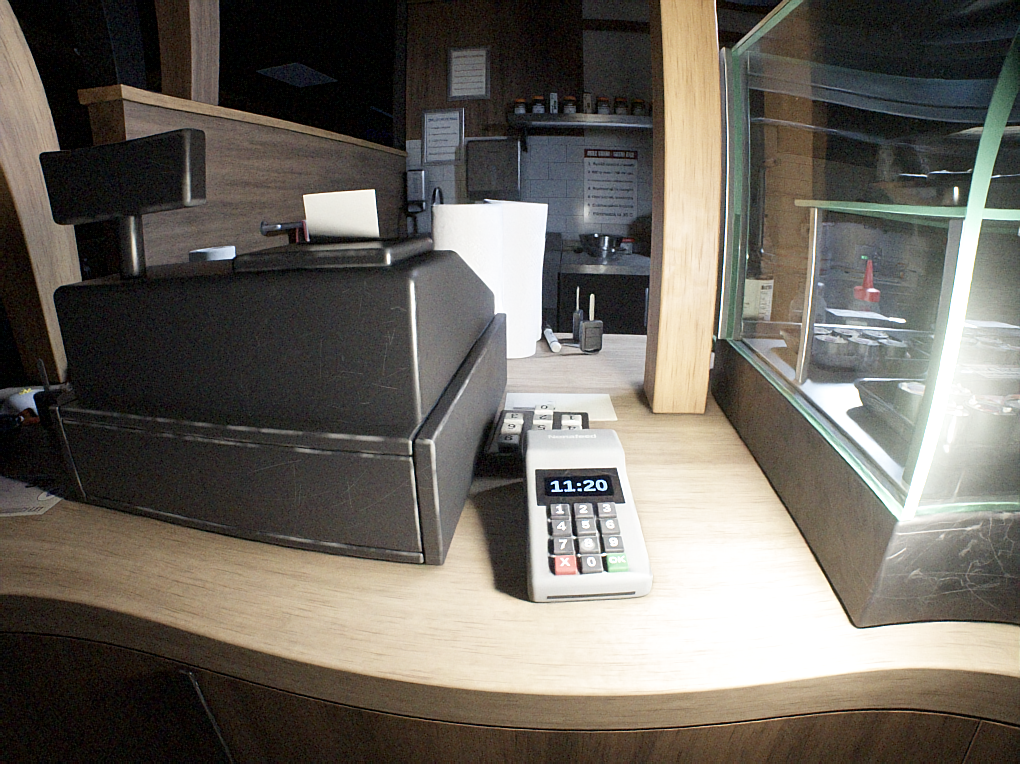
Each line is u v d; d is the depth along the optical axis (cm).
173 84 106.4
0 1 60.3
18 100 61.2
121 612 27.1
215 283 32.5
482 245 69.9
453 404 37.9
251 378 34.1
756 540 37.0
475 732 26.4
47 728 32.2
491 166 278.9
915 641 24.4
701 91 50.7
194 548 34.7
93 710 31.1
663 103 52.1
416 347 32.6
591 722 25.3
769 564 34.0
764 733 25.1
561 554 32.9
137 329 34.0
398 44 281.7
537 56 269.9
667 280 57.2
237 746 30.4
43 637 29.0
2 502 37.5
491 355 55.8
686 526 39.7
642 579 31.3
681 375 60.2
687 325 58.5
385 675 25.5
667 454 51.9
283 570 33.7
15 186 61.0
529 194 294.1
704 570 34.2
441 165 293.2
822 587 30.6
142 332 34.0
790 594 30.5
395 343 32.4
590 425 59.2
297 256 32.4
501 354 64.3
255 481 34.2
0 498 38.1
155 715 30.5
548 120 258.9
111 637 28.1
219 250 63.0
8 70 60.3
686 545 37.2
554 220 297.3
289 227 157.9
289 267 32.7
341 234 38.4
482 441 51.0
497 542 38.3
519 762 27.2
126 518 37.0
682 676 25.1
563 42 266.1
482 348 52.0
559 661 26.9
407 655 27.1
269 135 148.5
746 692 24.0
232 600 29.8
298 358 33.3
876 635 25.3
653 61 56.2
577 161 286.3
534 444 42.4
